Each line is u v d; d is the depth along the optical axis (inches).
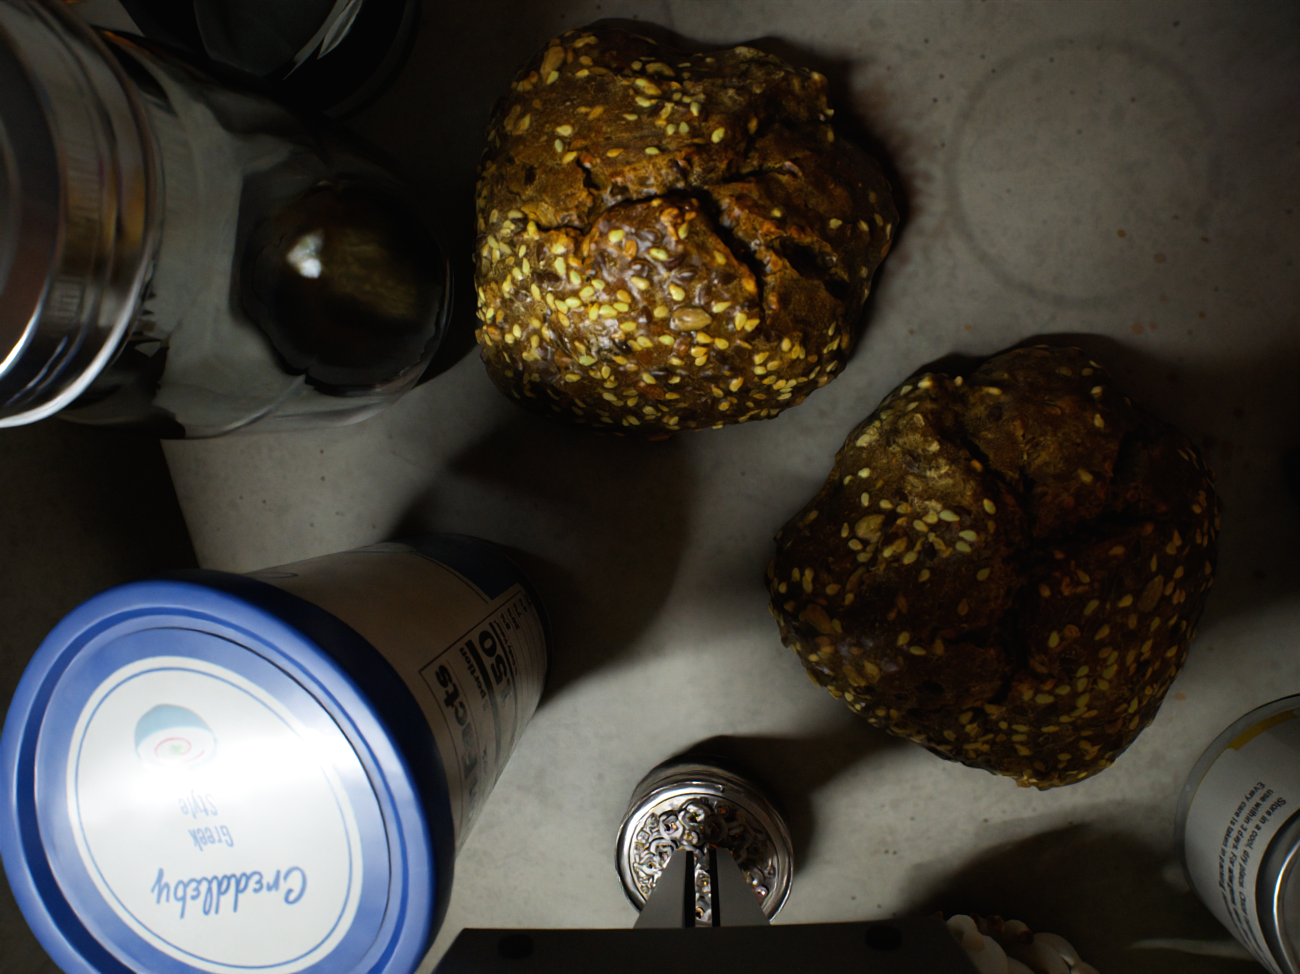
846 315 7.60
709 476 8.75
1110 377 7.52
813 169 7.20
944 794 8.76
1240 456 7.76
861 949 4.77
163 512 10.97
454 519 9.35
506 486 9.18
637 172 6.85
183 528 11.28
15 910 7.72
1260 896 7.03
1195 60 7.37
